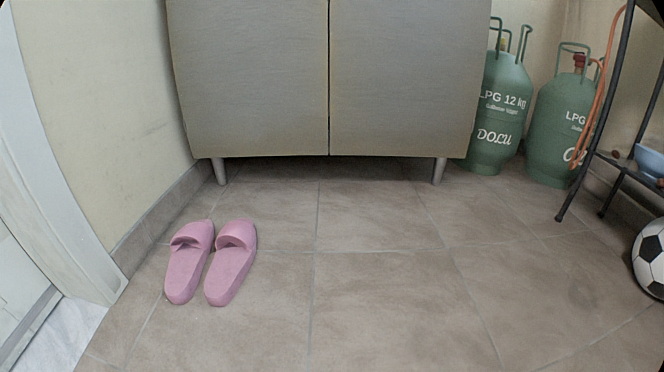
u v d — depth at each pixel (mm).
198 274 396
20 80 136
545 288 344
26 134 160
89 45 244
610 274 325
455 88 498
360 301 372
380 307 360
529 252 435
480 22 404
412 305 359
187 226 448
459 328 311
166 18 436
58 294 280
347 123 556
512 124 626
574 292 317
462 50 446
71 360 200
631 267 319
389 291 387
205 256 439
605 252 386
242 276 401
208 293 343
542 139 670
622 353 177
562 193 662
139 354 252
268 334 317
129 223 398
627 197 480
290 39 448
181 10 391
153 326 300
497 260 428
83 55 238
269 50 460
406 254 463
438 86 498
